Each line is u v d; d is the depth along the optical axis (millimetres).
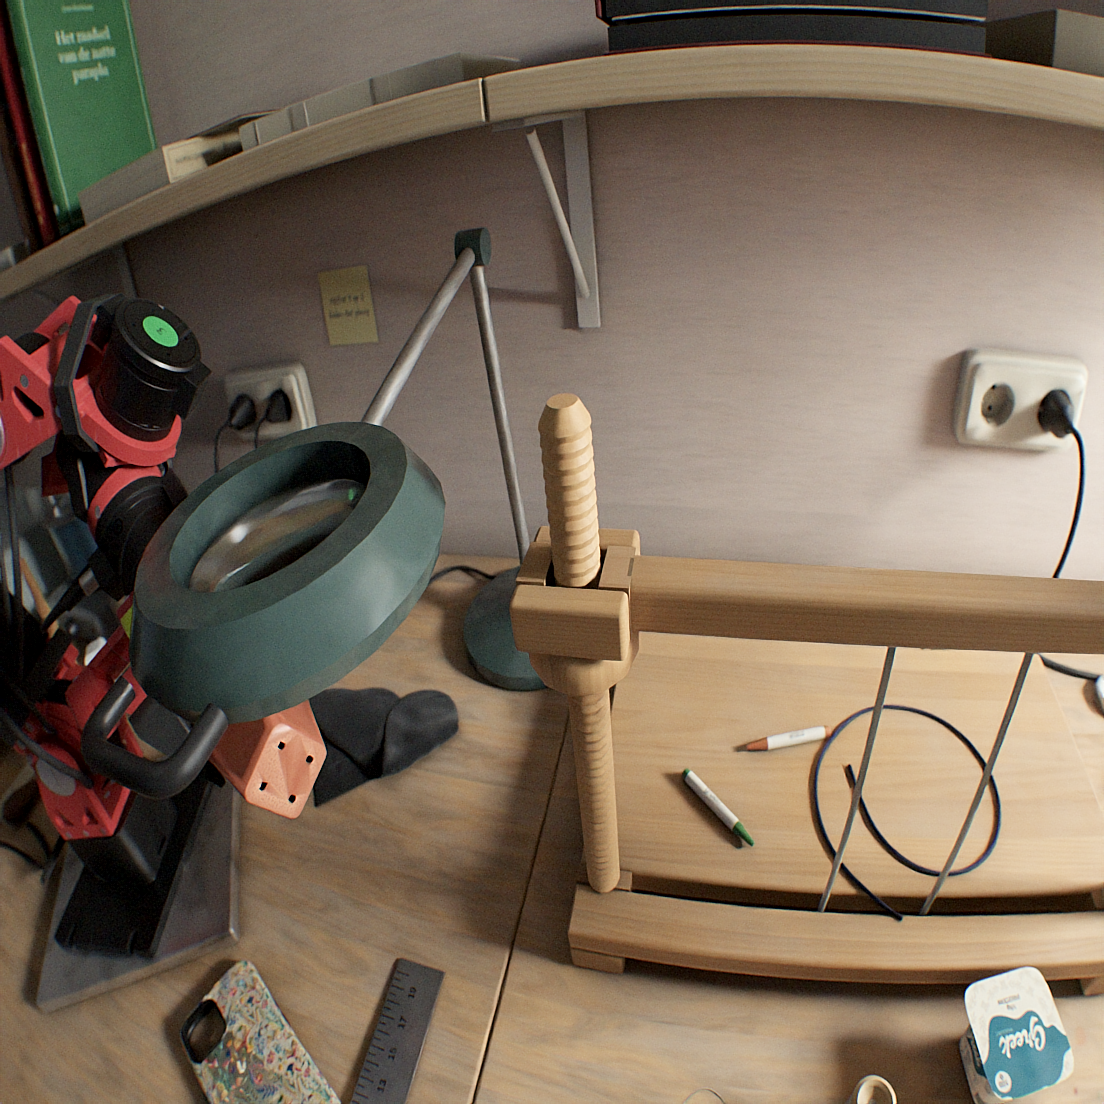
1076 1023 287
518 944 414
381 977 401
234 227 655
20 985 376
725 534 688
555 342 634
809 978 340
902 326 528
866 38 266
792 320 559
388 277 644
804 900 373
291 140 347
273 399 720
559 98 304
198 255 685
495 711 588
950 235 476
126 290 728
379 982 398
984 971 302
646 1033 357
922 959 315
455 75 355
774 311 560
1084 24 227
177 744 294
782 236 525
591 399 655
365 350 694
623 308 599
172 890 433
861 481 614
